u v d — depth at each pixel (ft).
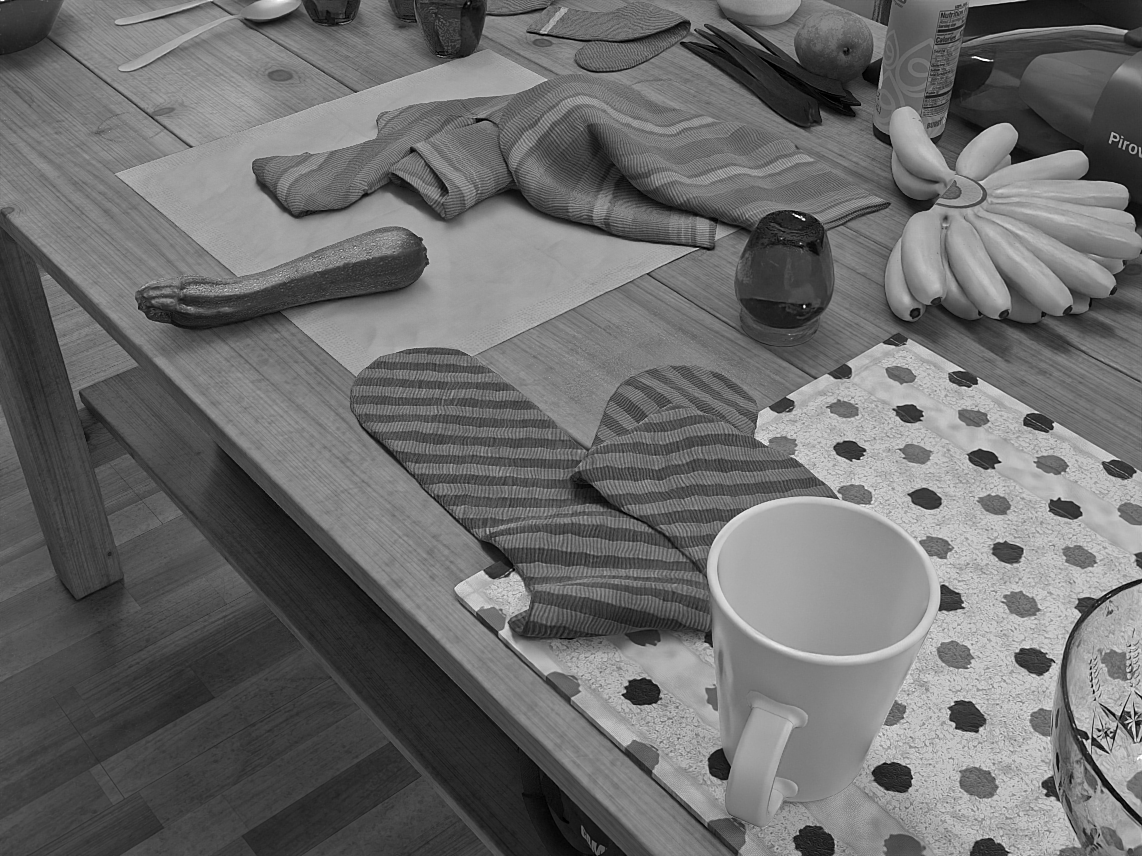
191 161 3.187
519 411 2.462
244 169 3.161
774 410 2.471
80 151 3.222
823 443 2.403
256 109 3.406
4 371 4.723
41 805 4.708
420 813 4.707
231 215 2.999
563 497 2.282
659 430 2.350
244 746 4.915
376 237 2.691
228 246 2.900
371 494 2.300
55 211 3.006
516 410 2.465
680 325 2.702
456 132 3.115
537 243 2.925
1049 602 2.111
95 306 2.735
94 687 5.115
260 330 2.666
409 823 4.675
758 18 3.819
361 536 2.221
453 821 4.684
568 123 2.991
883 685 1.624
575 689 1.963
